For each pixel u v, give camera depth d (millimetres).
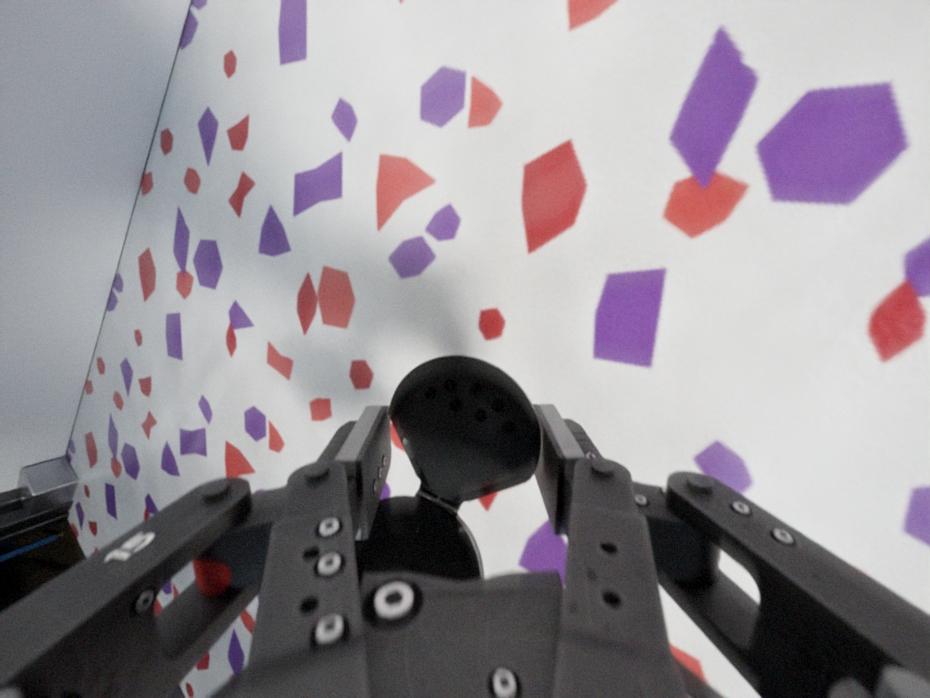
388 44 184
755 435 134
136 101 264
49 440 412
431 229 185
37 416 382
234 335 267
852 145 115
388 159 192
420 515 124
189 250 281
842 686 51
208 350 284
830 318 122
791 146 121
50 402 381
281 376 249
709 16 127
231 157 247
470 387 115
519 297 169
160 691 63
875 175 114
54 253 294
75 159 264
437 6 171
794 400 128
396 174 191
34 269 293
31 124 238
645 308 146
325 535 60
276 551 57
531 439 114
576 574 53
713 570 80
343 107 201
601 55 143
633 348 150
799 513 131
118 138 272
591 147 148
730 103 127
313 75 208
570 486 90
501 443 117
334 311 221
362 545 121
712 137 130
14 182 251
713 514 73
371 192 199
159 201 292
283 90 220
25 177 253
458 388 118
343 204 209
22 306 305
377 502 110
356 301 212
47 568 3305
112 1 225
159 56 256
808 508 130
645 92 138
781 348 128
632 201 144
